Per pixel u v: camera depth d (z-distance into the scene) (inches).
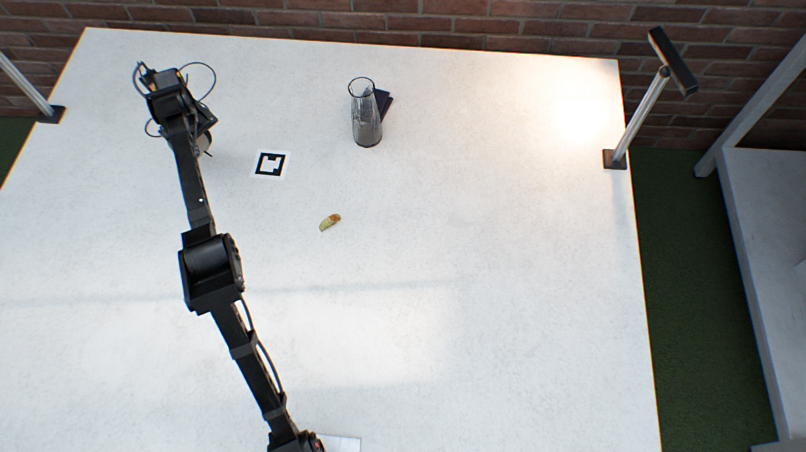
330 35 74.85
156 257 53.05
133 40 67.10
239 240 53.75
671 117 84.52
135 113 61.63
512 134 59.22
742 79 76.32
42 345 49.12
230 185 56.82
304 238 53.72
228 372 47.65
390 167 57.49
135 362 48.23
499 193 55.72
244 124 60.58
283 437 36.96
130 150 59.20
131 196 56.41
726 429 70.81
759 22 67.57
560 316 49.46
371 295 50.77
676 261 82.10
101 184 57.19
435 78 63.23
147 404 46.50
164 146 59.36
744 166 78.94
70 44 80.21
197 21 74.31
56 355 48.66
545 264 51.91
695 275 80.98
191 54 65.79
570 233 53.41
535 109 60.79
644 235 84.26
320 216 54.86
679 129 87.00
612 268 51.58
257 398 35.21
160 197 56.29
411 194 55.87
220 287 31.87
